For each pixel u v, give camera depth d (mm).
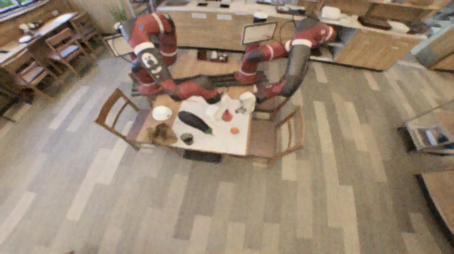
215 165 1762
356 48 2376
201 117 1262
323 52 2778
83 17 2338
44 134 1930
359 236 1345
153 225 1418
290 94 852
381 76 2681
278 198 1572
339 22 2068
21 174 1624
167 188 1617
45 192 1531
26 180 1589
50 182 1594
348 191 1596
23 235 1297
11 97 2174
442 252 1263
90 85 2434
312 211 1495
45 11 2341
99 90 2371
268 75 2581
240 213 1494
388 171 1707
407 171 1700
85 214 1438
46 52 2541
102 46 3079
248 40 1070
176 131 1191
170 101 1338
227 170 1732
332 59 2725
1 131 1938
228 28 2441
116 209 1483
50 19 2417
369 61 2541
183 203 1539
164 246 1319
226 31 2494
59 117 2085
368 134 1992
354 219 1436
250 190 1617
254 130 1511
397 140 1941
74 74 2592
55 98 2283
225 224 1438
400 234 1338
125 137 1471
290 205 1532
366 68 2753
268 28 1037
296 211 1499
